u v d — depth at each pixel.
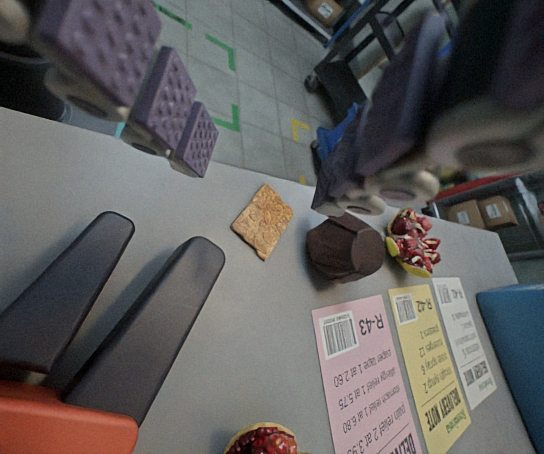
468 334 0.517
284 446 0.167
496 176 2.638
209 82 1.523
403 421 0.318
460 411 0.406
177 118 0.075
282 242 0.287
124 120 0.062
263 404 0.218
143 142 0.076
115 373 0.136
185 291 0.170
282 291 0.266
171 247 0.210
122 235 0.162
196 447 0.180
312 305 0.286
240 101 1.638
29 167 0.171
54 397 0.128
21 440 0.109
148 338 0.149
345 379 0.281
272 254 0.273
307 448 0.230
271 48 2.054
